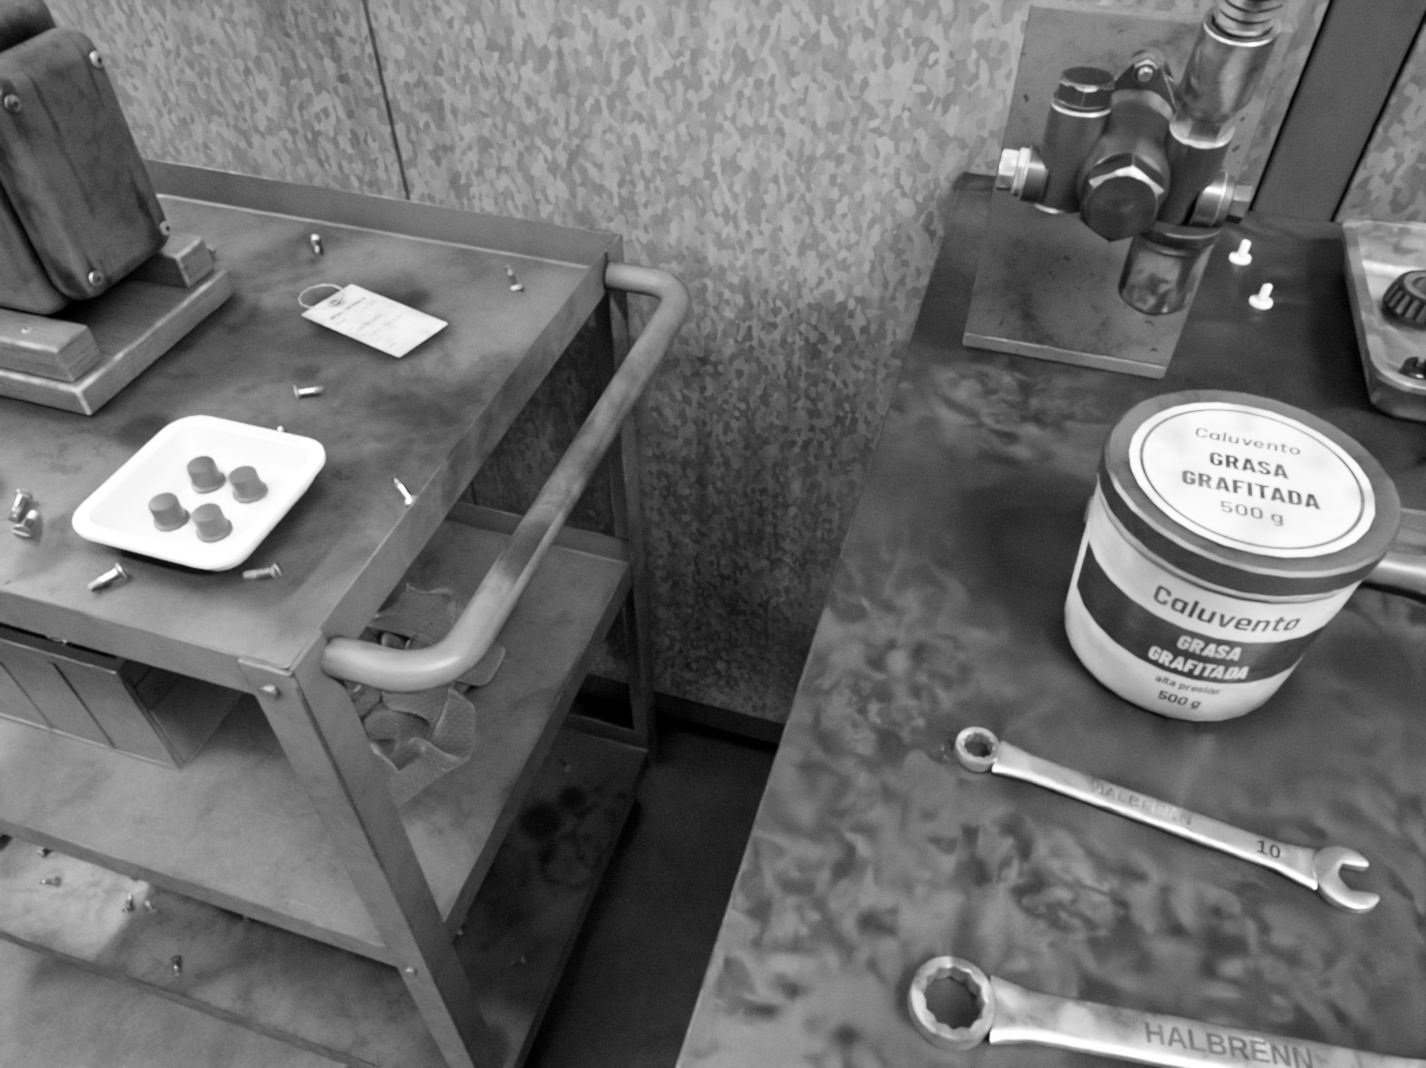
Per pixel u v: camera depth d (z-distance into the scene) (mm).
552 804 1262
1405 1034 332
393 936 727
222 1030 1200
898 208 786
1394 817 386
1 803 880
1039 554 482
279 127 908
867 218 799
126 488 625
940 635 448
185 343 764
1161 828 380
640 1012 1214
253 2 833
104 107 650
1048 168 457
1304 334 606
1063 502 506
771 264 852
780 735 1313
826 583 1093
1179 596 369
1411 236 638
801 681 431
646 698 1200
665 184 832
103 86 647
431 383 729
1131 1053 322
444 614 972
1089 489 513
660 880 1328
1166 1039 325
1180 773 400
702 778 1433
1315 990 342
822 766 402
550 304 799
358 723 582
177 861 843
